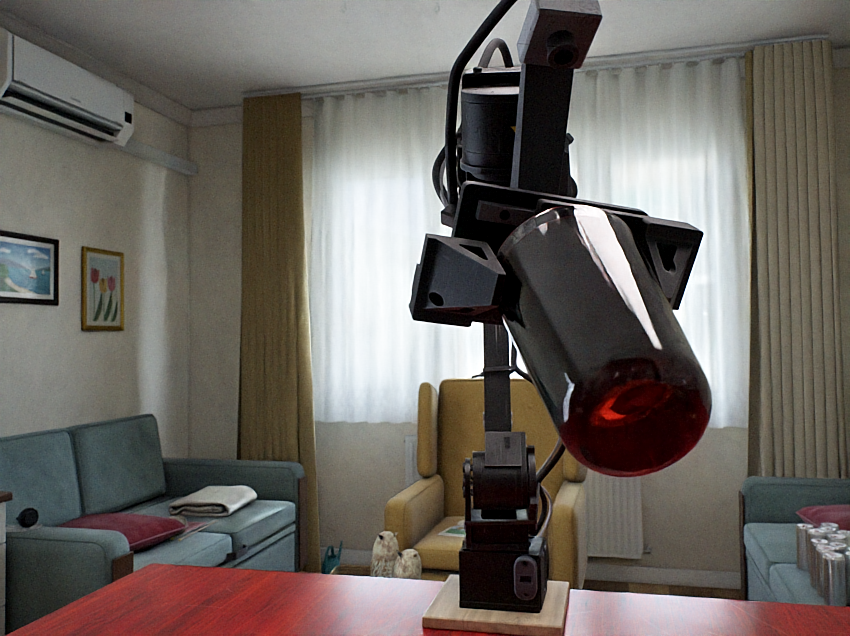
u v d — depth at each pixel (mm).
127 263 3993
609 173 3792
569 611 934
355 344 4106
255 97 4150
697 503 3807
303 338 4061
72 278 3591
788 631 862
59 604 2450
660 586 3796
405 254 4117
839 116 3701
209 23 3285
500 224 410
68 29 3329
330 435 4300
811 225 3436
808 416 3408
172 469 3991
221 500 3438
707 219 3671
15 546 2509
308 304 4107
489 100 445
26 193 3324
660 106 3910
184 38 3444
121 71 3852
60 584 2450
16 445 3048
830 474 3388
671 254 400
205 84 4063
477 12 3208
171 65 3778
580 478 3320
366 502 4235
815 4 3172
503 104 443
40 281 3379
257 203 4120
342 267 4203
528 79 424
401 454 4194
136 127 4092
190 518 3397
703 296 3718
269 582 1060
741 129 3662
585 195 4020
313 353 4209
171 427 4349
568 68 427
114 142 3689
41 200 3409
